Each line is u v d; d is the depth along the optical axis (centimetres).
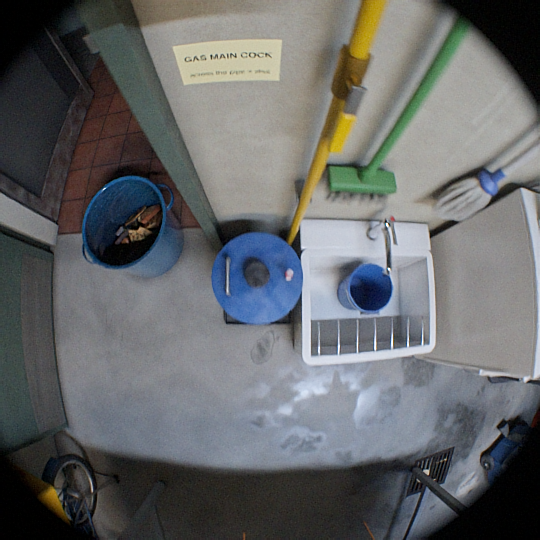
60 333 131.8
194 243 139.9
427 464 118.1
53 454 113.0
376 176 63.8
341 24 27.2
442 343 103.1
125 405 125.8
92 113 156.4
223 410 126.2
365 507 113.2
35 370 106.6
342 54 27.0
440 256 108.5
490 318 73.0
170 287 136.3
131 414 125.0
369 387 127.4
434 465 127.2
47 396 110.6
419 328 109.7
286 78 39.7
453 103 38.3
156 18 25.4
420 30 24.5
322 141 46.8
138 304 134.9
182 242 136.9
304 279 104.5
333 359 99.5
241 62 35.9
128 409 125.4
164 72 36.7
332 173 63.8
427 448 119.3
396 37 27.3
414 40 26.8
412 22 23.5
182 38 30.0
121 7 19.6
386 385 127.3
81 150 151.0
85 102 151.2
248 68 37.3
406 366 128.7
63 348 130.4
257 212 103.1
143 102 37.2
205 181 77.9
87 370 128.6
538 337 47.9
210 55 34.0
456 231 95.5
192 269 137.7
